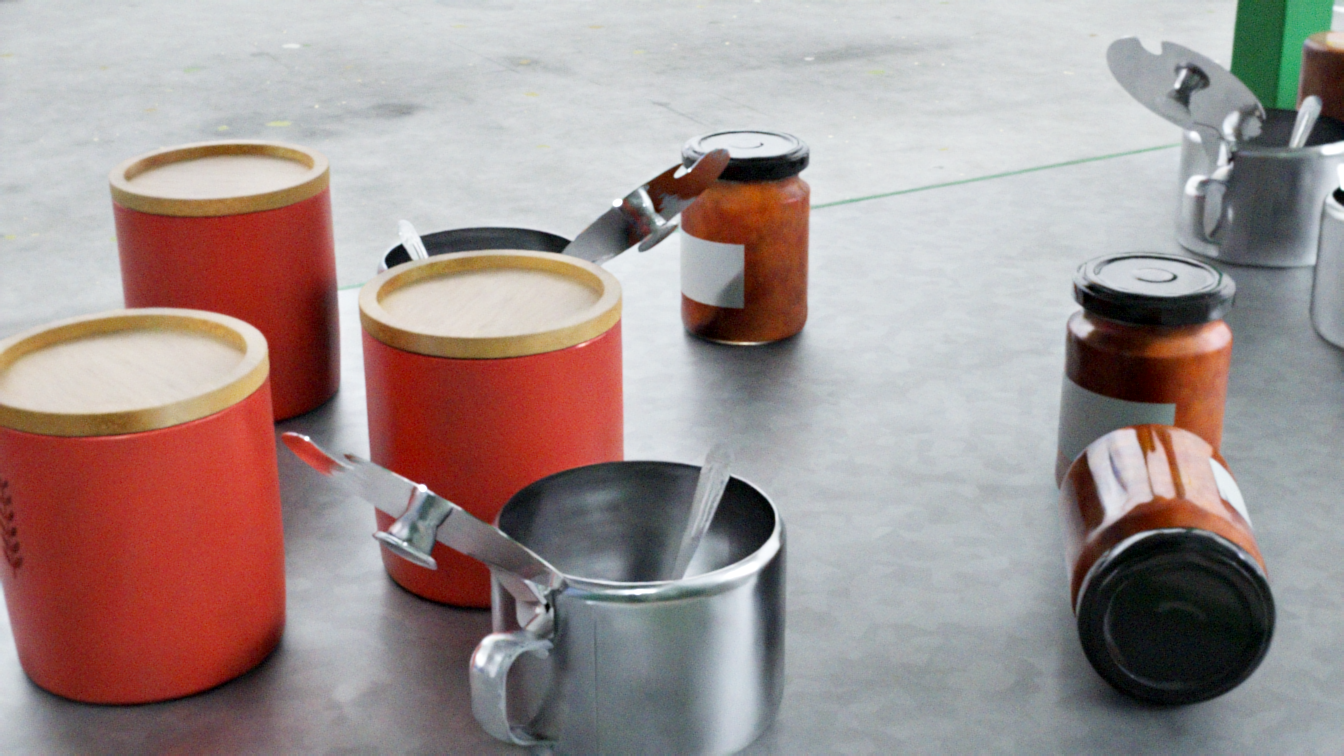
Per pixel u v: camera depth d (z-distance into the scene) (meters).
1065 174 1.281
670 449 0.867
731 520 0.684
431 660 0.695
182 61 2.761
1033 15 3.047
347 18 3.043
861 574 0.755
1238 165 1.083
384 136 2.369
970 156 2.274
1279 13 1.369
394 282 0.747
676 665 0.608
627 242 0.857
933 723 0.655
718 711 0.621
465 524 0.531
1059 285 1.074
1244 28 1.401
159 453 0.632
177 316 0.706
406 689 0.677
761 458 0.858
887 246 1.140
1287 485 0.830
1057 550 0.774
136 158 0.905
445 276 0.761
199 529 0.649
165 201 0.846
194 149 0.925
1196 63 1.008
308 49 2.833
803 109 2.488
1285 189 1.079
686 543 0.673
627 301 1.051
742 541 0.683
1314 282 0.999
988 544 0.779
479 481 0.705
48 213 2.074
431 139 2.355
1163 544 0.639
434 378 0.692
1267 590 0.641
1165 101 1.037
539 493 0.677
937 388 0.934
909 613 0.726
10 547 0.654
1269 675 0.683
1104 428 0.783
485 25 2.989
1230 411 0.906
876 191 2.141
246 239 0.855
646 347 0.986
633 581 0.707
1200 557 0.637
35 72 2.699
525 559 0.541
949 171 2.215
